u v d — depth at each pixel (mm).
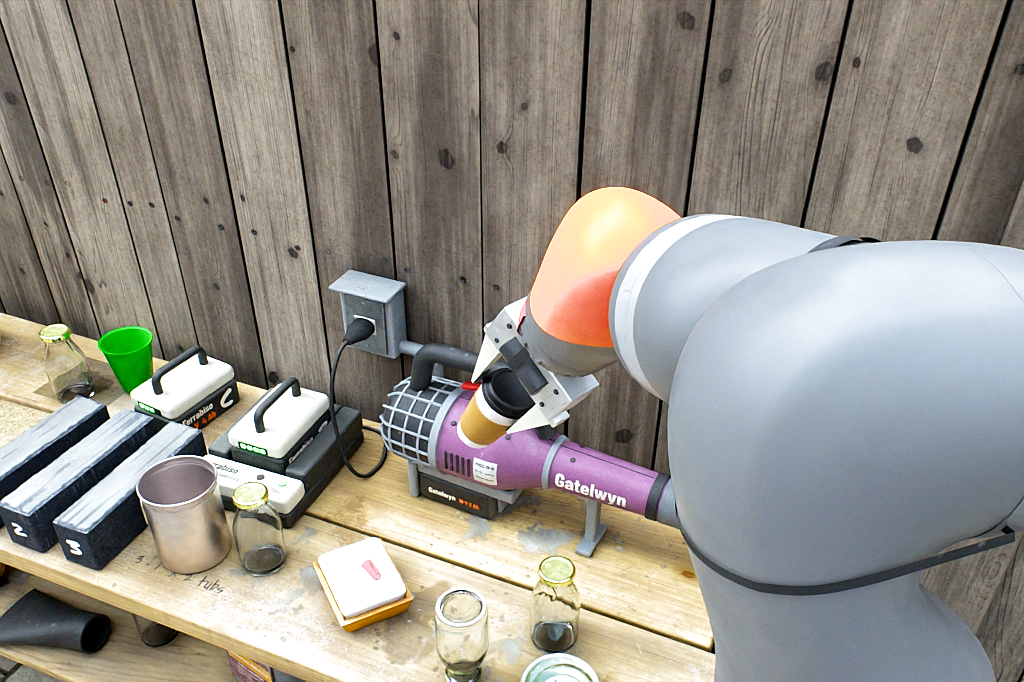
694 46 1087
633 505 1272
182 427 1470
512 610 1290
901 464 360
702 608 1299
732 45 1070
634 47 1115
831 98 1061
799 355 361
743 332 380
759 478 370
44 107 1554
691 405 394
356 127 1334
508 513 1440
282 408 1465
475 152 1280
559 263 754
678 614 1290
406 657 1225
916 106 1030
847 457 360
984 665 456
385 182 1367
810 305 371
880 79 1029
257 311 1626
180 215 1570
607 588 1324
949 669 427
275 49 1316
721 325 394
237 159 1454
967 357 357
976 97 1003
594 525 1361
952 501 368
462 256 1386
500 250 1352
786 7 1027
